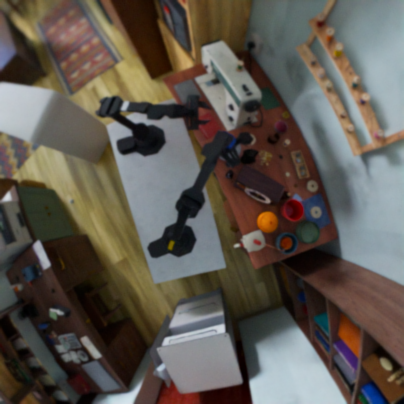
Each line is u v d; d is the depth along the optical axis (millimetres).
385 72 175
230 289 1869
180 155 984
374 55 168
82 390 1579
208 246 1149
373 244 600
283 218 908
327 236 886
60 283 1309
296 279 1317
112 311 1930
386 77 182
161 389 1845
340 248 905
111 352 1610
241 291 1857
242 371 1616
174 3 358
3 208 1123
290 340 1320
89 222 1867
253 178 762
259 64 602
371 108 274
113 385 1541
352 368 622
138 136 856
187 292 1956
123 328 1896
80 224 1890
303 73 421
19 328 1390
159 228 1160
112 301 2146
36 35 977
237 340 2051
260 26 379
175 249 1107
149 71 1108
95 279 2087
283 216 905
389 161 334
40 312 1438
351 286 653
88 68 1206
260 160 825
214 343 1094
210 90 716
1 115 762
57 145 1038
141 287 2023
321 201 829
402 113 205
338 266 850
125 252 1918
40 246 1212
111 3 404
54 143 1001
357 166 496
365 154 421
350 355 678
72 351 1517
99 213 1817
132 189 1099
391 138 274
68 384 1618
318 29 212
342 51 221
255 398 1020
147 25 614
